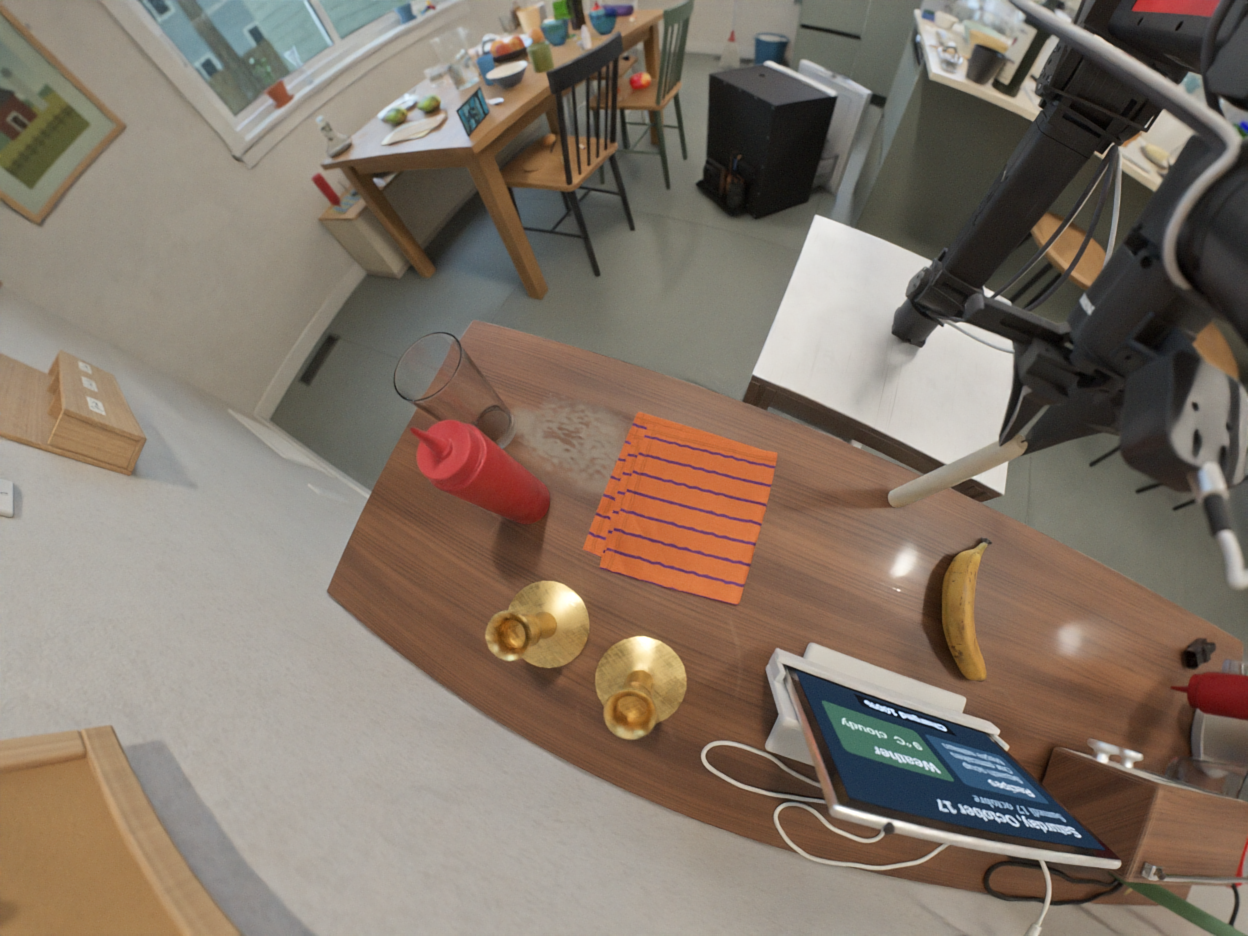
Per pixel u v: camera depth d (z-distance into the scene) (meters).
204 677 0.165
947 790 0.155
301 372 1.650
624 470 0.397
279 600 0.318
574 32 1.118
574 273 1.565
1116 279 0.092
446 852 0.159
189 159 0.759
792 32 1.941
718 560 0.359
